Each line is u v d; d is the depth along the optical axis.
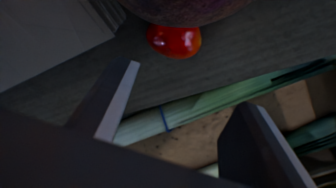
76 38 0.157
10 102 0.243
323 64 0.303
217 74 0.194
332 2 0.153
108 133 0.052
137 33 0.182
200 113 0.328
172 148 0.450
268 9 0.160
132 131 0.340
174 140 0.440
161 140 0.439
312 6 0.156
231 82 0.197
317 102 0.400
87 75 0.211
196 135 0.434
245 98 0.320
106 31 0.152
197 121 0.417
